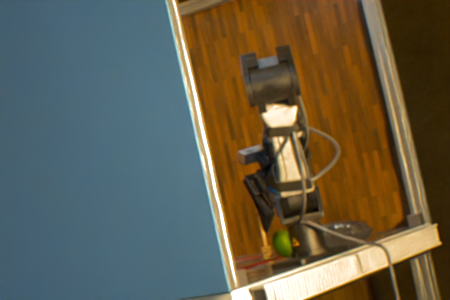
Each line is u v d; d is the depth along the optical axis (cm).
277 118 190.0
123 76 177.4
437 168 398.5
